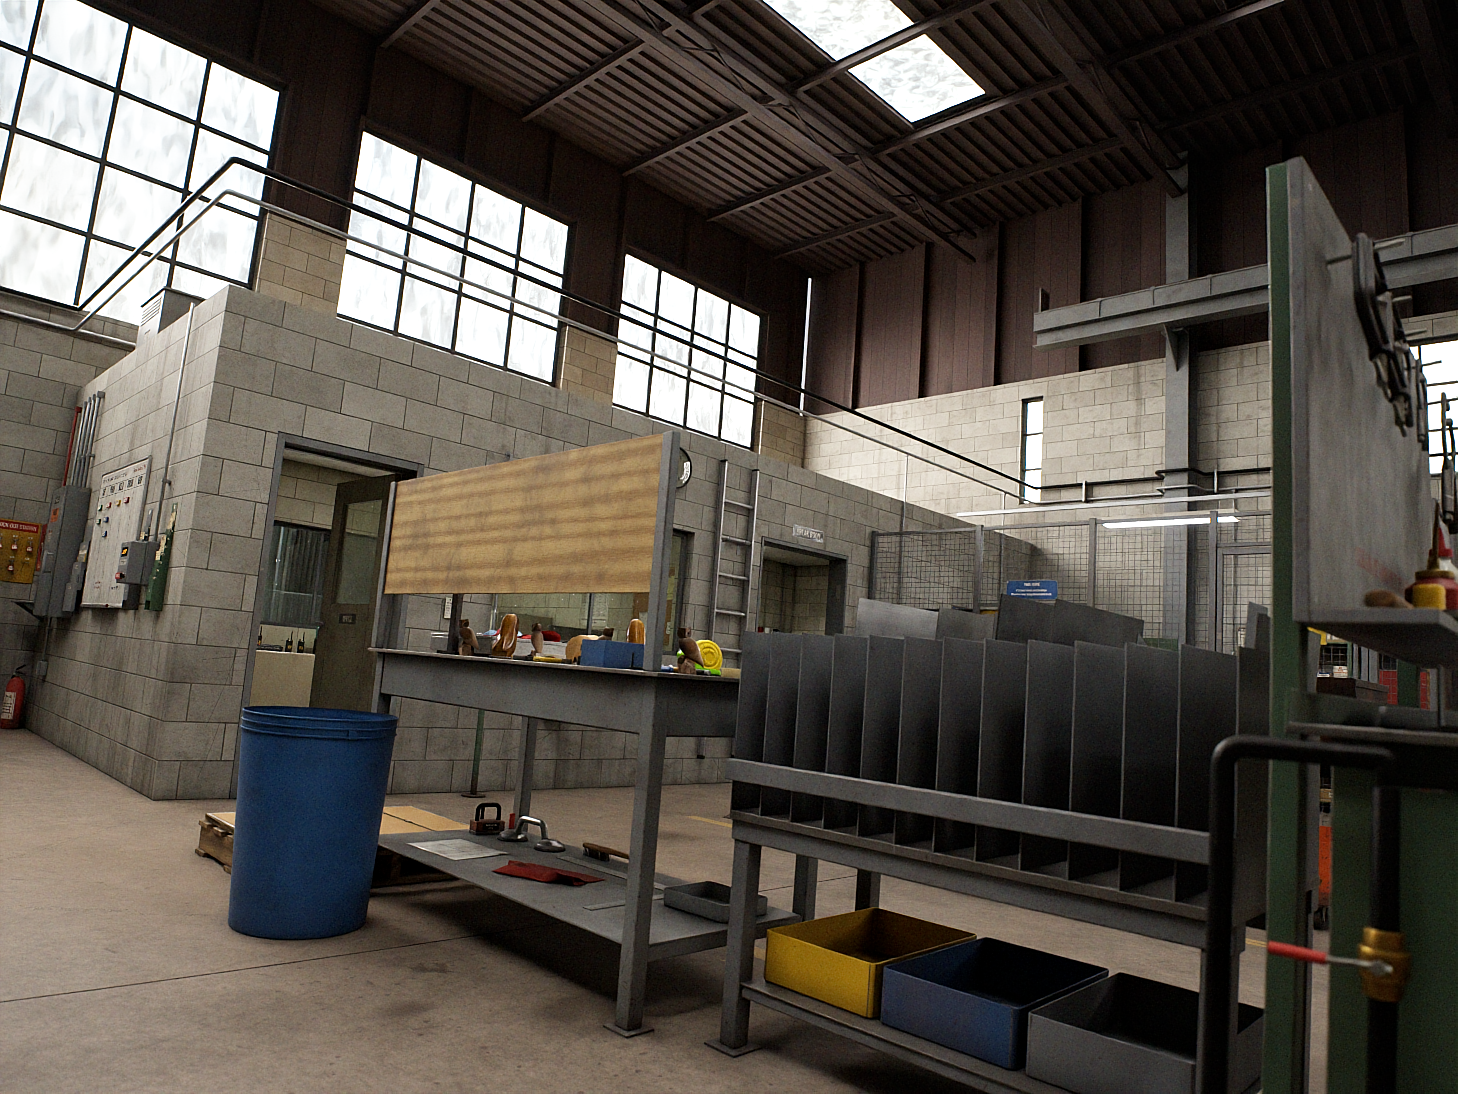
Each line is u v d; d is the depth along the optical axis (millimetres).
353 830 2886
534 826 5048
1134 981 2106
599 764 6877
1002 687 1950
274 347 5326
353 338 5663
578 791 6570
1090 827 1674
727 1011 2249
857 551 9208
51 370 7691
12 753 5950
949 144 11147
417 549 3331
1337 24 8548
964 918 3719
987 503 12331
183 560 4994
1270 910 1125
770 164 11961
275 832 2784
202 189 5479
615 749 6988
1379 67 8893
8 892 2950
